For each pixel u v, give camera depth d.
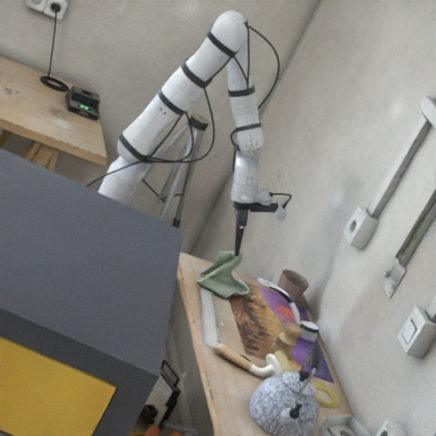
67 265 2.107
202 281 3.414
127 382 1.925
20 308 1.908
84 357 1.910
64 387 1.932
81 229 2.260
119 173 3.356
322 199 3.823
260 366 3.160
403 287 3.150
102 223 2.326
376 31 3.882
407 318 3.077
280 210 3.351
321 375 3.275
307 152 4.072
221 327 3.255
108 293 2.085
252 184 3.333
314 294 3.638
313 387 2.920
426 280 3.053
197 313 3.263
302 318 3.545
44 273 2.044
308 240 3.815
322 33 4.322
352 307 3.378
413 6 3.687
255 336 3.299
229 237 4.494
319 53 4.283
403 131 3.459
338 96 3.989
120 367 1.915
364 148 3.663
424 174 3.254
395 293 3.178
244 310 3.412
